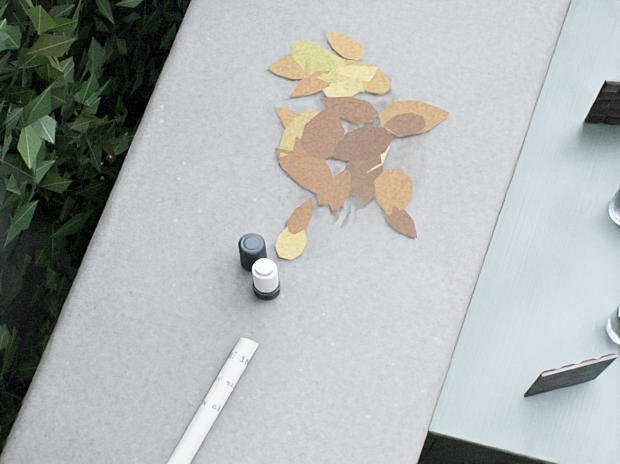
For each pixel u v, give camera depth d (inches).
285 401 42.72
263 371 42.99
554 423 59.21
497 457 64.09
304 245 44.01
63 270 62.04
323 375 42.95
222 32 46.34
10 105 49.11
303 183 44.62
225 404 42.70
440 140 45.20
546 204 62.06
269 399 42.74
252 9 46.58
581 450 58.88
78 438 42.41
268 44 46.21
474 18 46.46
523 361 59.99
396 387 42.84
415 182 44.78
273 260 44.03
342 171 44.73
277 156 45.06
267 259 41.14
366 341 43.26
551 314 60.60
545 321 60.51
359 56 45.90
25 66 47.20
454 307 43.60
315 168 44.76
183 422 42.54
